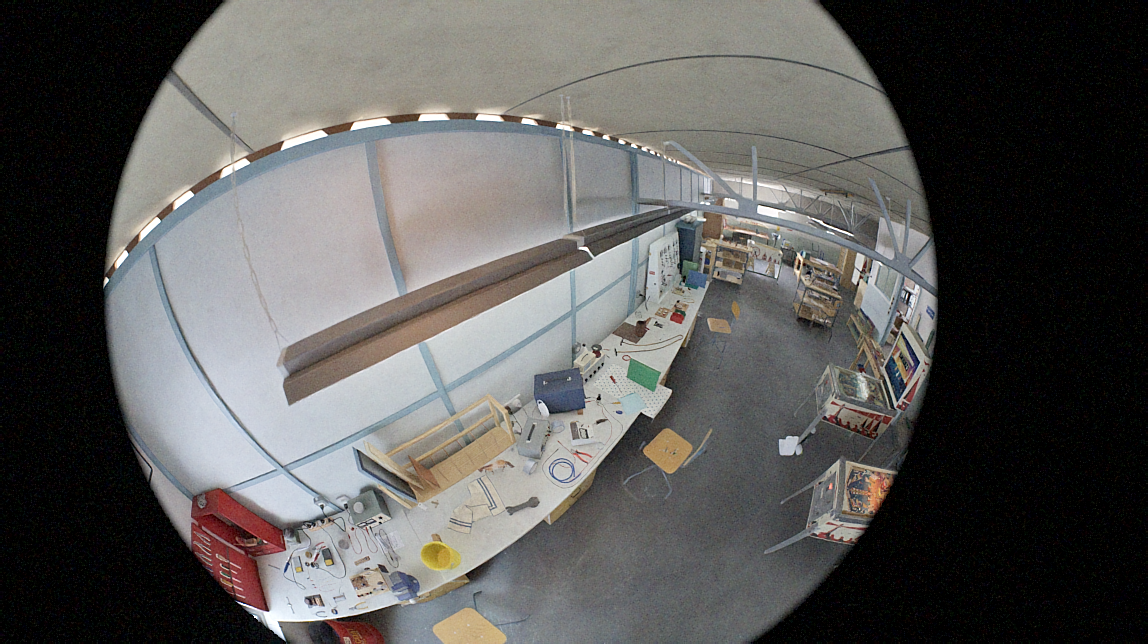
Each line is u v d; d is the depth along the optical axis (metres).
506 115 1.081
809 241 4.486
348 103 0.486
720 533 0.837
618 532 1.262
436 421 1.328
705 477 1.441
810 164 0.818
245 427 0.497
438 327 0.645
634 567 0.900
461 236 1.155
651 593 0.605
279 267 0.616
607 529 1.317
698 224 3.497
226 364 0.449
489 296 0.757
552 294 1.740
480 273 0.795
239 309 0.499
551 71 0.595
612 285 2.319
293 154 0.511
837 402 0.668
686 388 2.573
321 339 0.498
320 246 0.725
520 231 1.394
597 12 0.255
